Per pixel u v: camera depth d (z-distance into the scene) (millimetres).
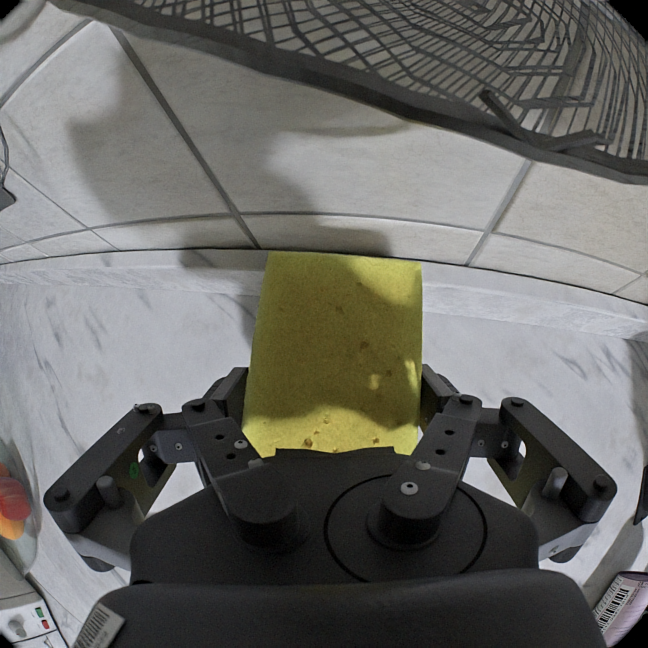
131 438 73
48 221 189
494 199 123
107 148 114
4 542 248
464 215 143
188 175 142
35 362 312
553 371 215
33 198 150
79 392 285
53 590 213
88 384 285
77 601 208
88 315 308
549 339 222
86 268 251
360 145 112
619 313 159
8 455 288
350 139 109
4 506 195
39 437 282
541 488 55
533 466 64
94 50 53
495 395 221
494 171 106
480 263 188
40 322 328
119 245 238
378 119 96
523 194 112
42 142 96
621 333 190
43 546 239
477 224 147
